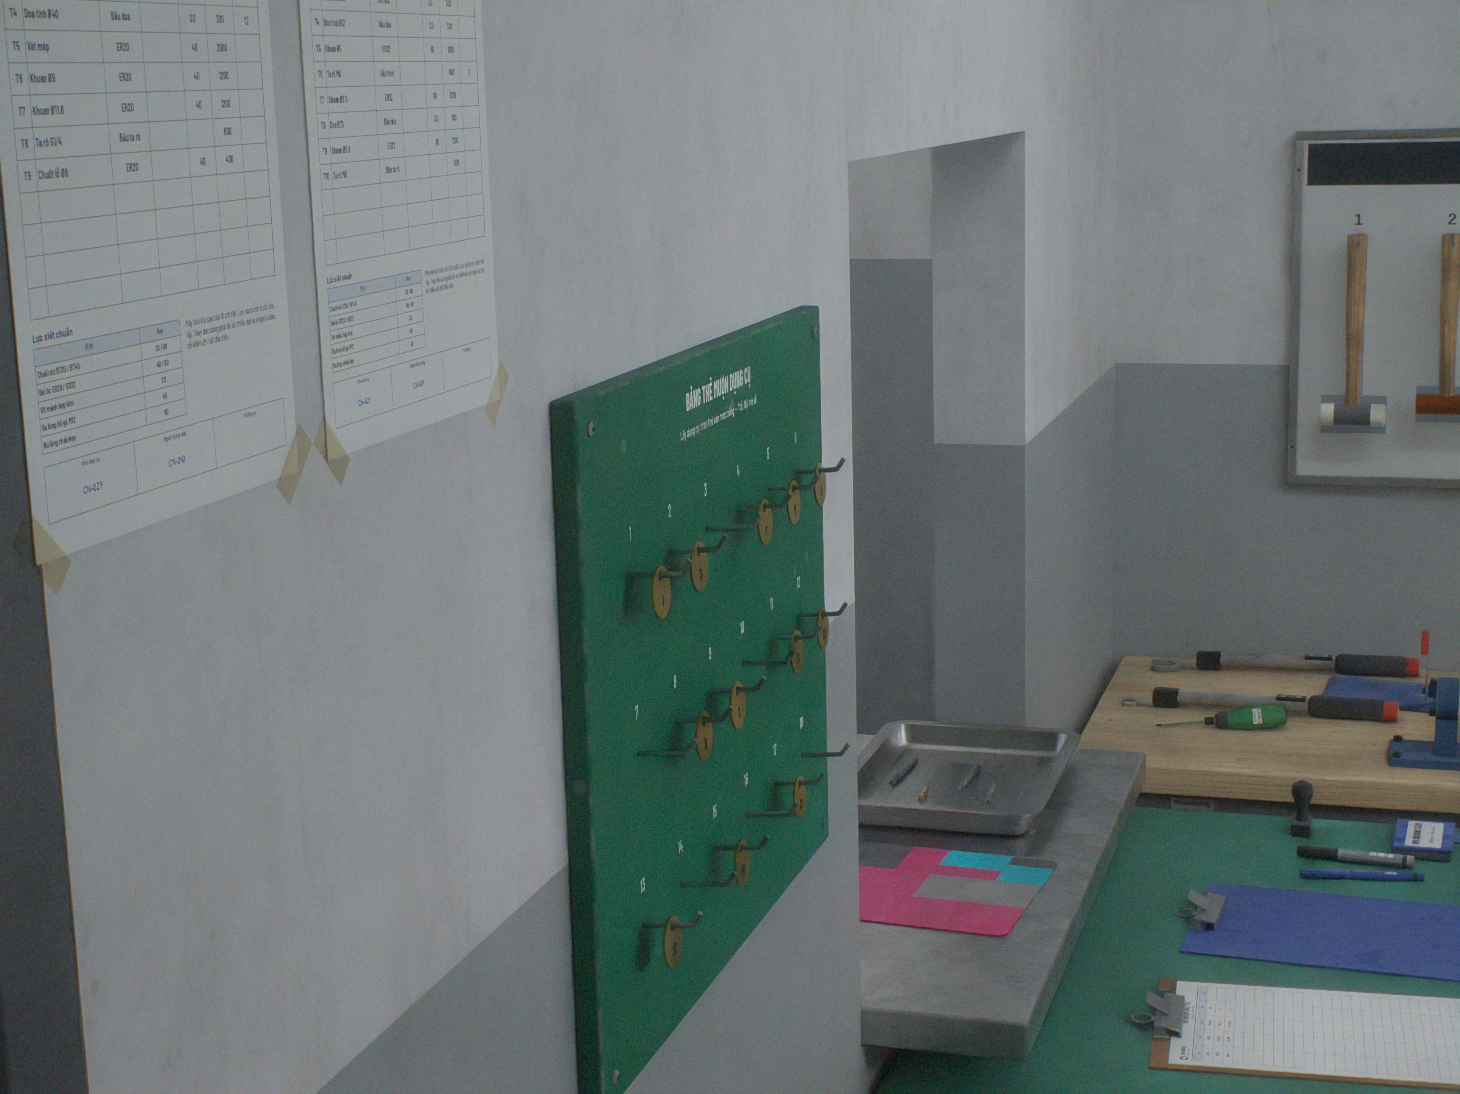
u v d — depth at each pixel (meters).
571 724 1.395
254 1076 1.041
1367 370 3.600
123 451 0.917
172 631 0.960
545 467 1.356
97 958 0.914
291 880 1.069
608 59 1.433
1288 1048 2.266
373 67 1.118
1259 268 3.634
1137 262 3.689
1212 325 3.674
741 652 1.694
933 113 2.345
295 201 1.049
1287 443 3.676
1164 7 3.597
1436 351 3.564
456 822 1.249
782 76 1.809
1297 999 2.384
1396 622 3.682
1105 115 3.525
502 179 1.279
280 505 1.046
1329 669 3.657
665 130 1.543
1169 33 3.602
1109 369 3.668
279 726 1.052
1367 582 3.683
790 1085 1.941
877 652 6.159
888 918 2.401
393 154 1.143
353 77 1.098
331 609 1.098
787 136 1.829
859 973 2.167
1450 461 3.591
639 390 1.457
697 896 1.612
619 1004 1.462
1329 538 3.687
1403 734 3.322
